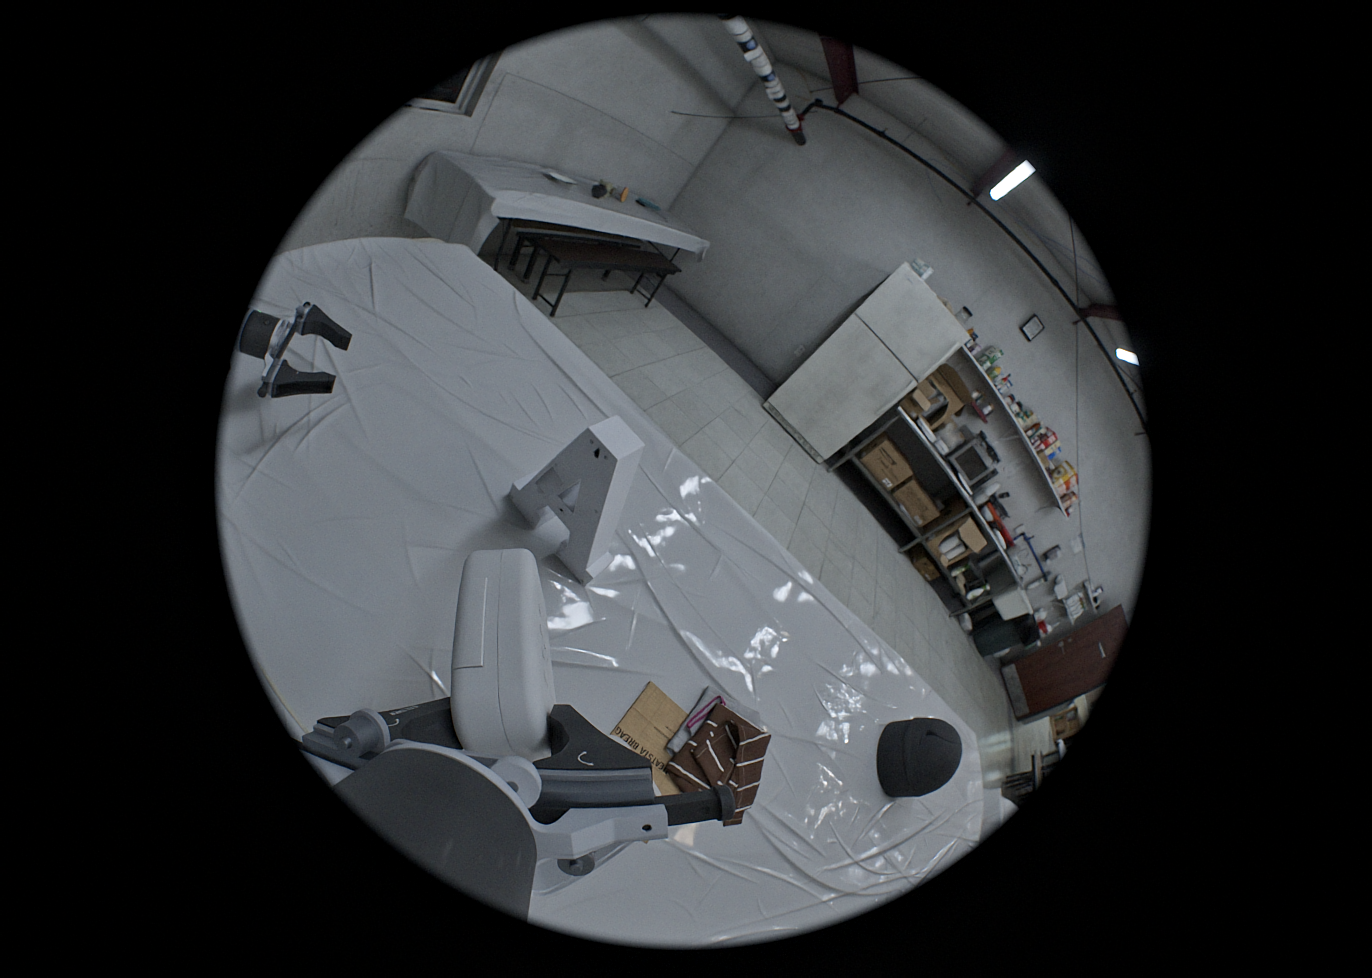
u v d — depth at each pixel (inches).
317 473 12.12
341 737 2.37
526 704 5.29
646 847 11.15
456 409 19.41
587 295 99.32
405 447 16.12
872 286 109.32
